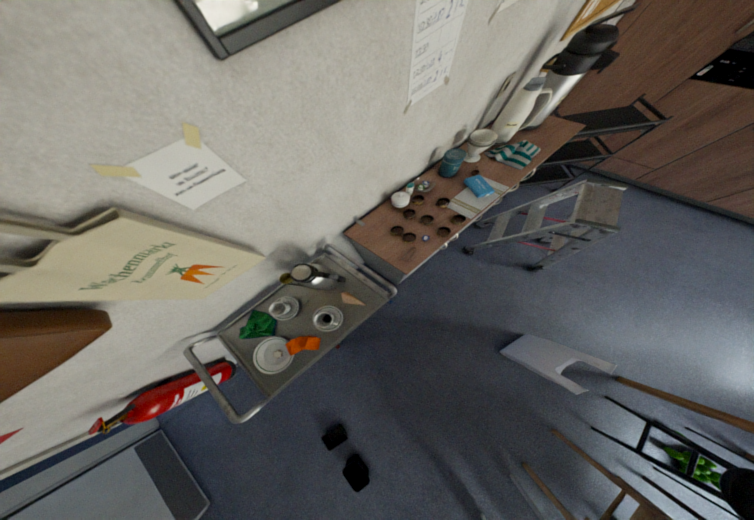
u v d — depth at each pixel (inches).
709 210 59.47
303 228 24.70
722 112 42.98
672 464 40.52
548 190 68.79
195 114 10.01
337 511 43.75
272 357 27.14
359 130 18.10
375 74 14.80
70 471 39.68
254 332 28.87
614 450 42.29
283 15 9.04
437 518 41.52
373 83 15.28
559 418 45.34
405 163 29.03
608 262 57.22
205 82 9.37
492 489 42.20
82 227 9.72
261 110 11.77
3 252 9.37
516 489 41.78
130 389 27.77
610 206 33.80
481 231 65.79
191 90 9.27
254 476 47.87
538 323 53.31
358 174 23.41
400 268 28.94
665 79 43.80
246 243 19.98
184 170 11.56
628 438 42.74
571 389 32.69
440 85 20.61
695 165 51.83
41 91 6.94
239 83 10.19
